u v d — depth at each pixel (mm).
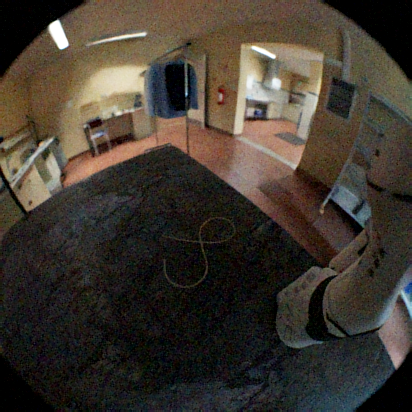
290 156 2660
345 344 166
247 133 3451
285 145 3100
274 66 3373
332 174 1705
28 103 886
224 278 330
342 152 1413
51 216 441
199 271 341
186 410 113
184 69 1010
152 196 515
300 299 214
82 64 1300
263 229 426
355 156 1256
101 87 2052
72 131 2297
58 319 203
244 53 1686
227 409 115
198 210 472
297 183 1992
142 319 257
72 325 207
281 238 404
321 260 1156
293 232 1389
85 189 555
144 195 519
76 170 2308
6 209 561
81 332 203
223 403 128
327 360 154
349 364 113
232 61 1922
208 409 117
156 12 615
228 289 312
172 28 1334
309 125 3395
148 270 337
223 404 126
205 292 307
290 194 1802
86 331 209
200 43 2038
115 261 345
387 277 54
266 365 187
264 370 179
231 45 1640
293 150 2932
